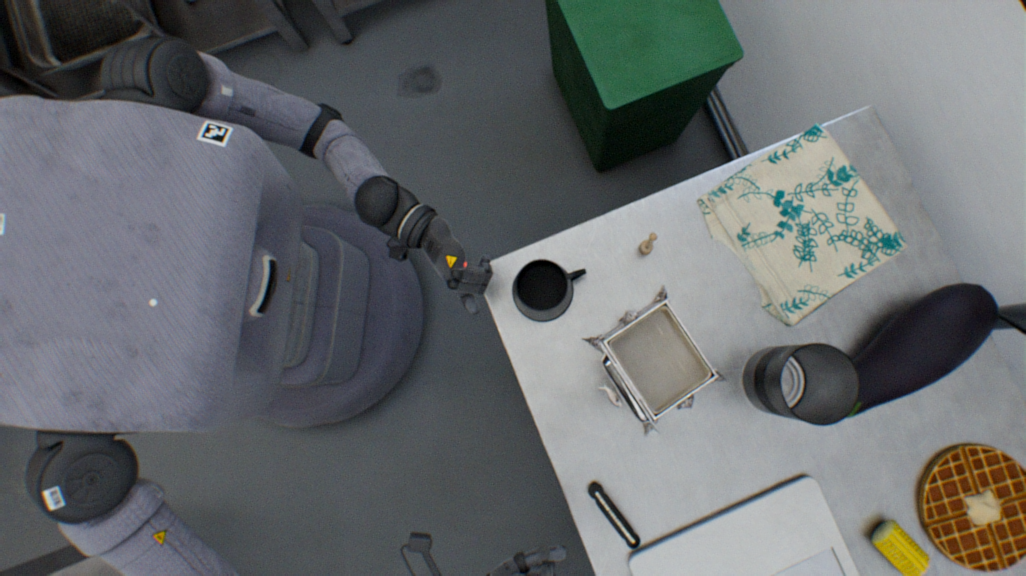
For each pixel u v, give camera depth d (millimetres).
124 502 885
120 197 890
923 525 1068
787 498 1058
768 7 1606
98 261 873
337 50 2157
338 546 1894
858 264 1134
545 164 2098
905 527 1071
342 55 2155
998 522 1057
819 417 967
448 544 1898
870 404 1045
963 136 1142
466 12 2185
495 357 1992
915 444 1094
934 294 1046
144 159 899
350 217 1899
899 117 1287
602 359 960
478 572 1886
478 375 1982
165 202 899
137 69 931
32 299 853
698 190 1165
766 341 1121
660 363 1092
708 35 1503
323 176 2083
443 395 1971
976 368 1116
